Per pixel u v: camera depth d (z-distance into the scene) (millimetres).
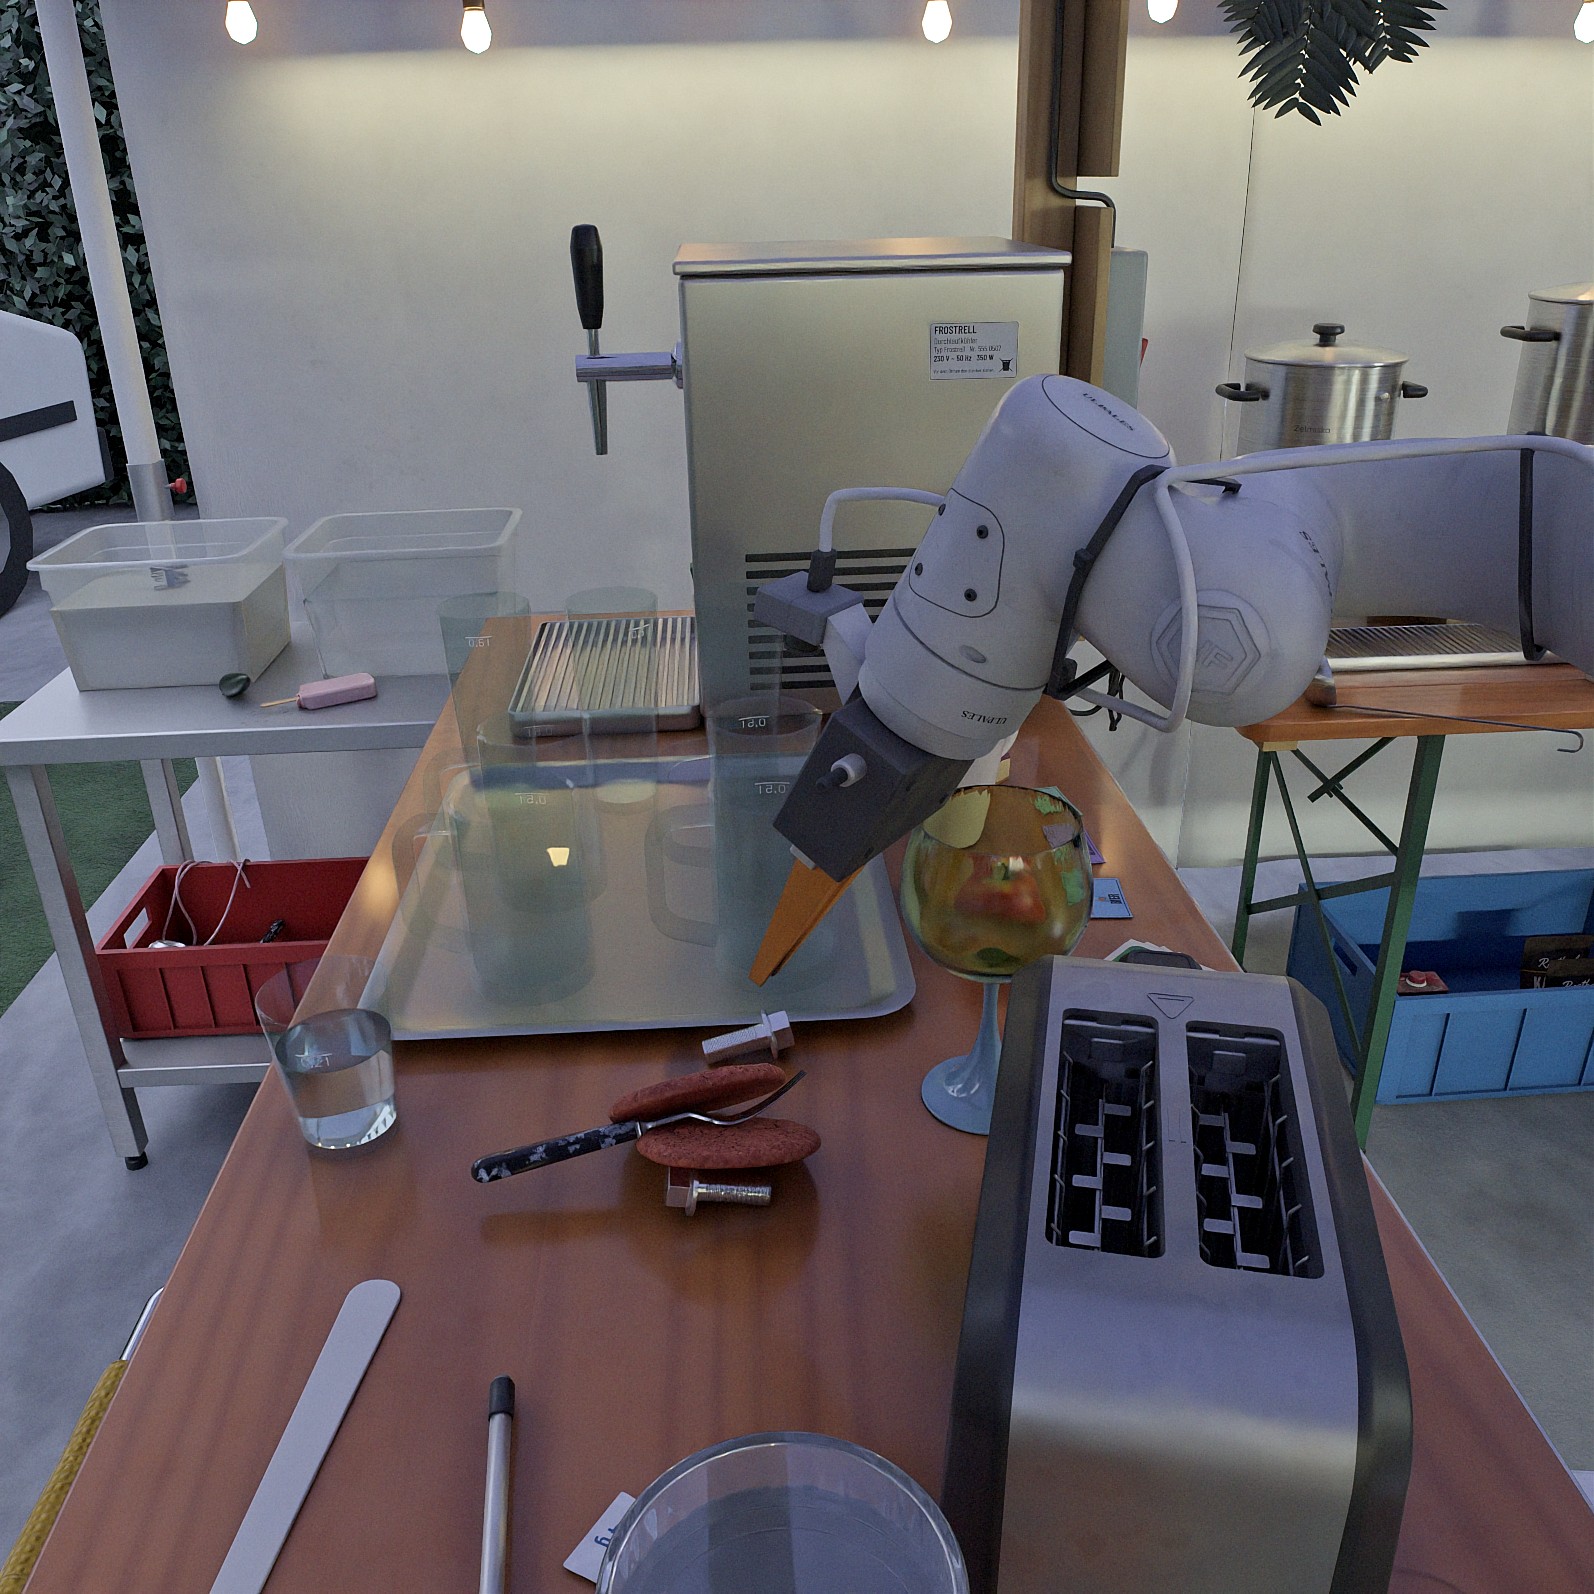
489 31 2049
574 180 2237
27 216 5905
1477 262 2370
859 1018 889
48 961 2794
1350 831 2839
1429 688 1916
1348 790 2797
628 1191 742
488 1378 626
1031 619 512
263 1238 713
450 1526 556
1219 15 2186
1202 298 2372
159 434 6578
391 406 2372
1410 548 532
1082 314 1496
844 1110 802
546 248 2279
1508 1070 2253
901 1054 852
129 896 3046
